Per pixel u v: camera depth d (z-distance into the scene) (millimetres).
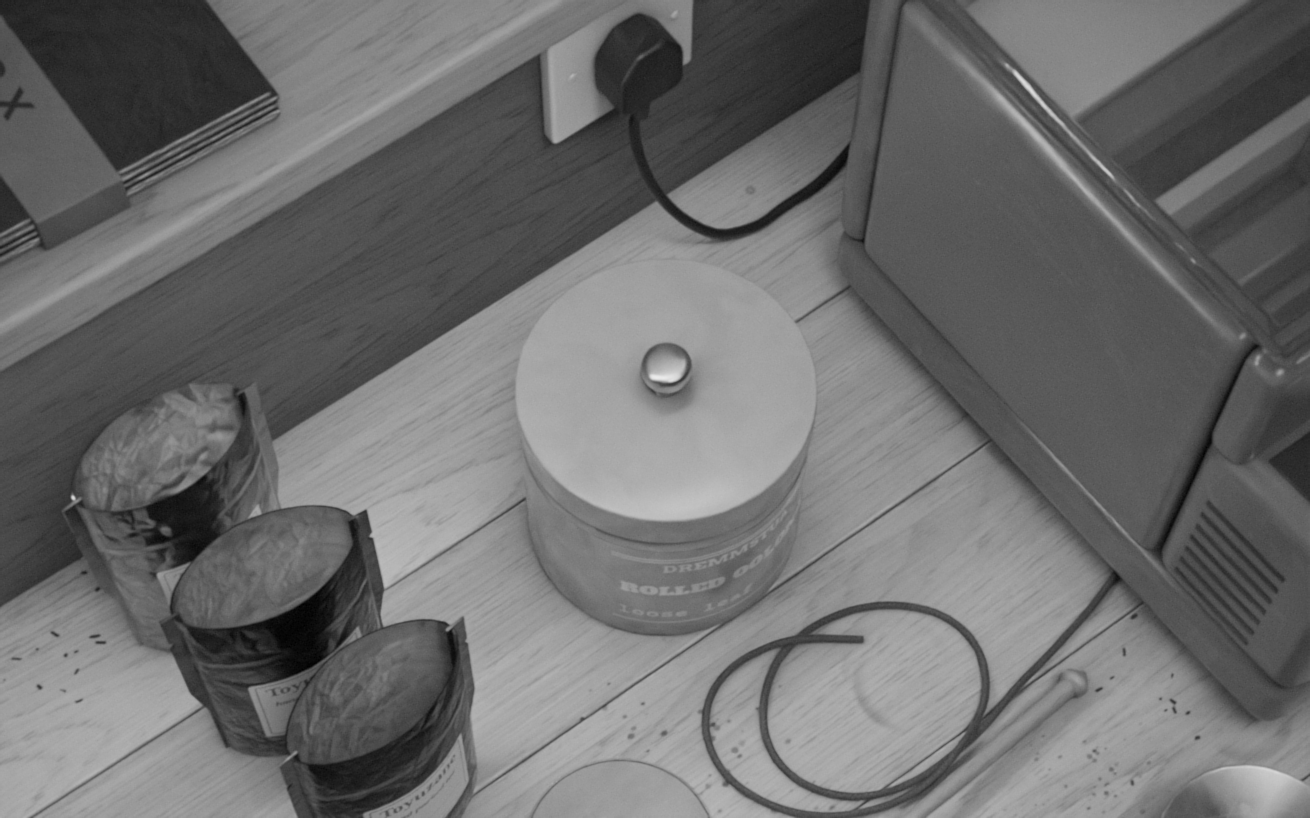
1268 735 1169
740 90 1259
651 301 1116
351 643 1019
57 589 1194
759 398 1096
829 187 1298
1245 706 1148
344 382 1229
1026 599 1198
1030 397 1148
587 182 1230
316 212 1098
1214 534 1076
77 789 1151
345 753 1100
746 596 1174
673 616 1164
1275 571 1049
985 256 1105
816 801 1152
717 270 1124
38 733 1162
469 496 1219
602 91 1138
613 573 1130
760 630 1189
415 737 1013
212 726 1165
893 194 1147
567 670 1179
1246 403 991
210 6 801
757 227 1279
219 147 789
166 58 790
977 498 1221
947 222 1117
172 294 1076
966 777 1138
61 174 770
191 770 1155
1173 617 1156
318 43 812
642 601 1149
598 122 1193
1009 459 1230
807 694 1175
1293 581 1042
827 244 1283
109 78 786
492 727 1166
